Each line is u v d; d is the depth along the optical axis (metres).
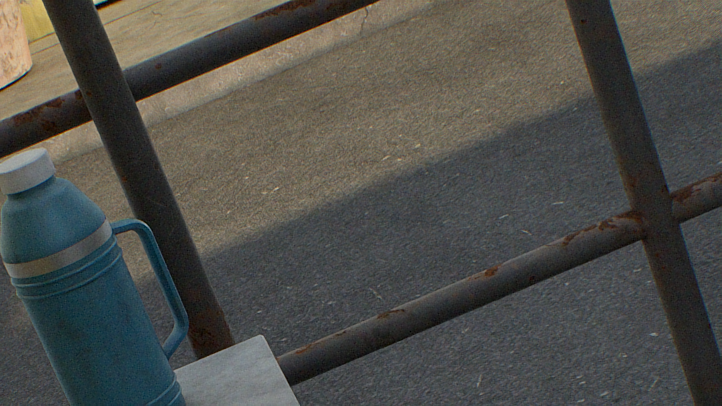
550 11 4.937
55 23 2.037
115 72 2.060
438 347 3.331
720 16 4.388
